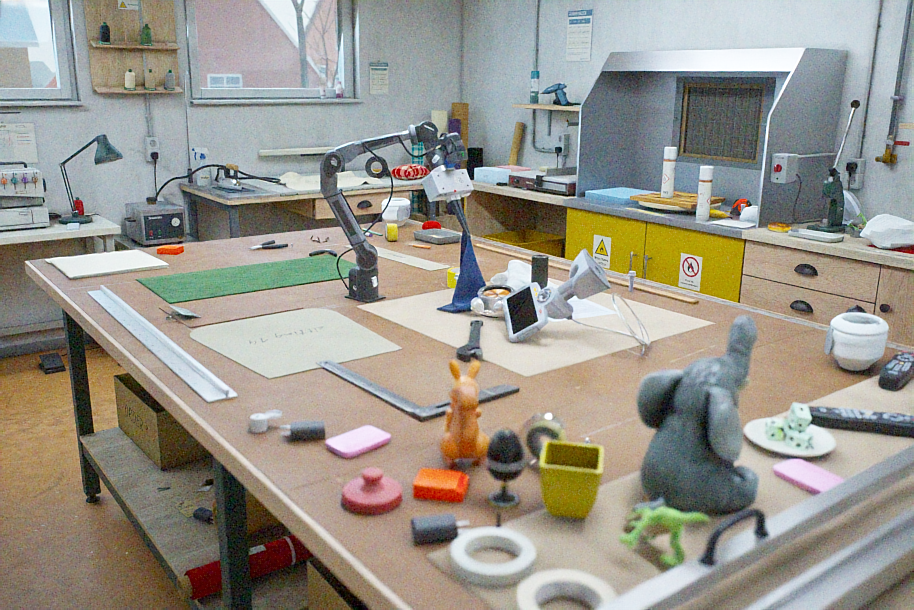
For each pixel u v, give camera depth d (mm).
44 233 4031
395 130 5731
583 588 1009
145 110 4708
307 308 2278
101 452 2808
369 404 1618
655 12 4518
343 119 5472
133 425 2854
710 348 1979
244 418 1545
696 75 4228
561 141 5205
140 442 2820
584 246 4353
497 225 5336
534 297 2034
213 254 2945
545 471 1172
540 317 1974
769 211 3613
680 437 1197
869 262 3147
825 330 2132
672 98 4373
